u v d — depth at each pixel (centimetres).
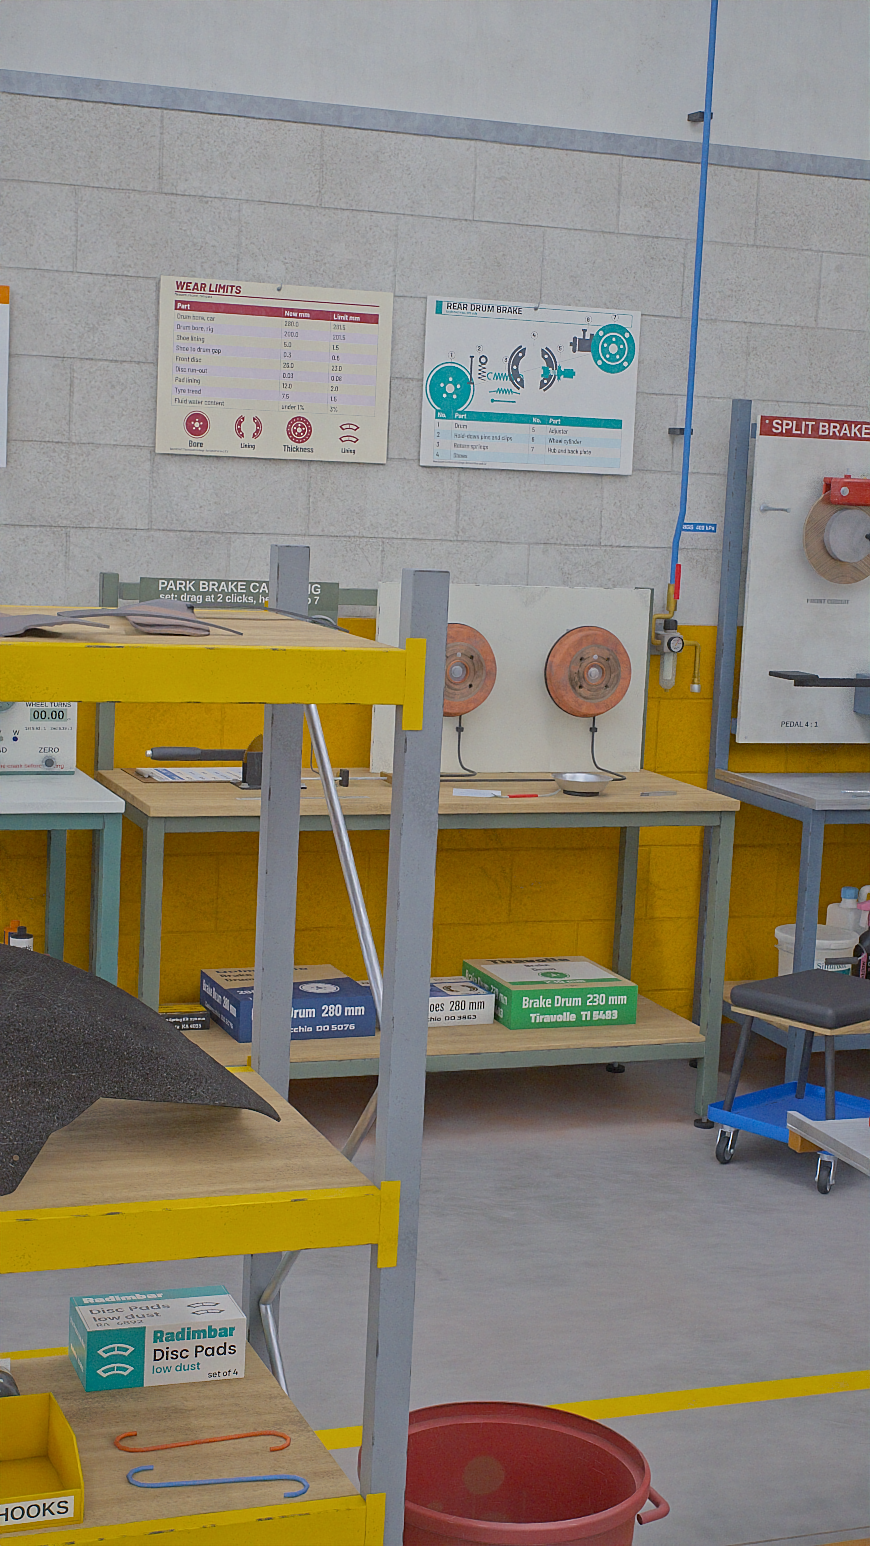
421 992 234.2
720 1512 358.6
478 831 599.8
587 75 580.1
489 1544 258.7
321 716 580.0
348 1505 240.4
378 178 564.9
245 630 243.0
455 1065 541.2
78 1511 233.1
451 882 599.2
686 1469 373.4
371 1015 548.1
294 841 276.3
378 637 567.5
